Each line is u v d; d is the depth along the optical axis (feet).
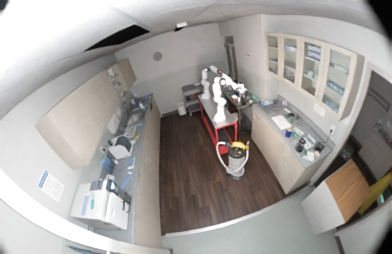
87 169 4.654
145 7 1.634
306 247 3.025
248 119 9.795
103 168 5.717
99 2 0.766
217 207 6.277
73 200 3.306
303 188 5.314
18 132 1.689
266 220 4.963
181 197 7.203
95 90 4.955
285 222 4.489
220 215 5.905
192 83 12.451
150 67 10.881
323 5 0.874
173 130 12.077
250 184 6.718
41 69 1.436
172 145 10.649
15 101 1.355
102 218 2.781
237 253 4.204
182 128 11.980
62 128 2.873
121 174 5.578
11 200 0.484
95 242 1.722
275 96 7.094
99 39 2.475
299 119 5.368
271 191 5.993
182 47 10.158
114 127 7.207
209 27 9.189
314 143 3.902
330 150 3.551
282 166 5.416
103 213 2.914
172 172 8.697
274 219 4.840
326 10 1.053
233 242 4.675
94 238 1.761
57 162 3.149
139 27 3.312
